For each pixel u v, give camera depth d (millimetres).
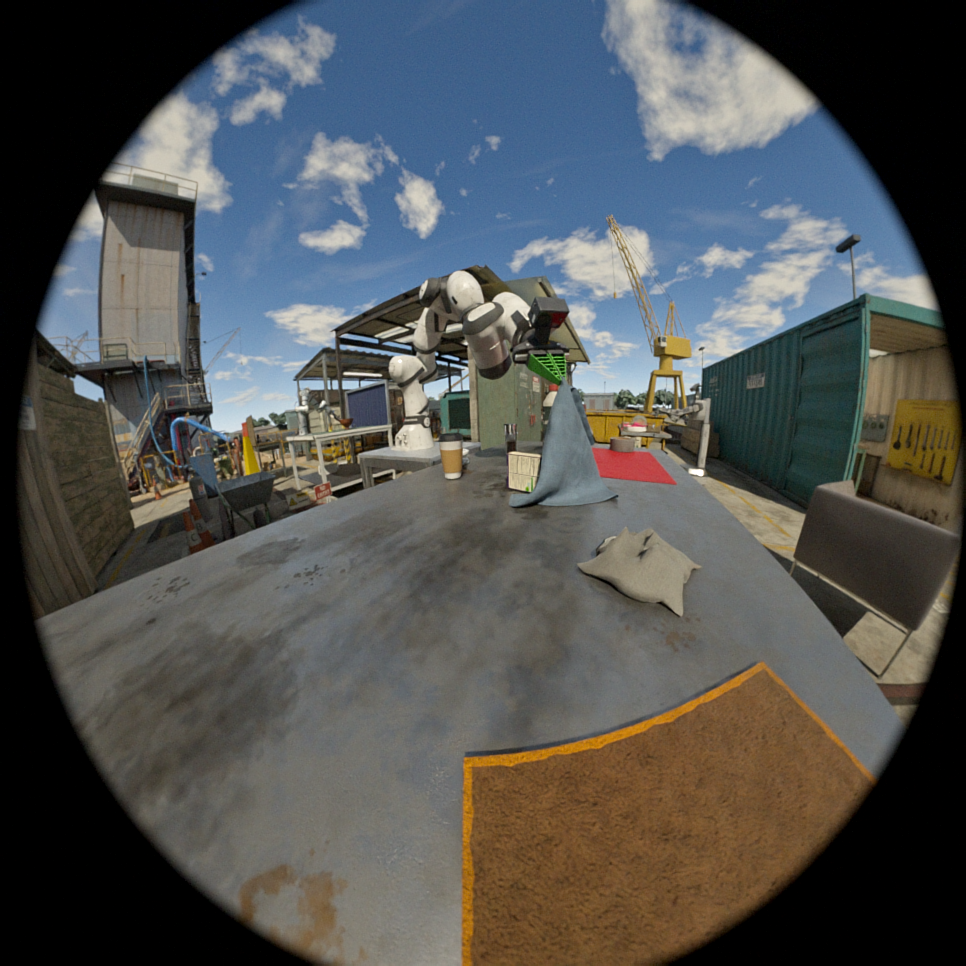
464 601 206
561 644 156
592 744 88
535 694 122
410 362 900
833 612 657
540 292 2459
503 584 227
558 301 374
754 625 128
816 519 713
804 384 1830
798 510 1844
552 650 152
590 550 272
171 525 2037
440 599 208
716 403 4916
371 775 77
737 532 261
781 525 1637
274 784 59
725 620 142
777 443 2537
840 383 1251
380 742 93
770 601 142
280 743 78
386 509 422
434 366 1000
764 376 2800
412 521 372
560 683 128
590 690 120
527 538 311
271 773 63
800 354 1832
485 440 2896
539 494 389
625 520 339
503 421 2713
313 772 71
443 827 60
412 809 65
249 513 2579
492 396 2708
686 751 71
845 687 54
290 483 4086
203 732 65
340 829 52
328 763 77
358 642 157
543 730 101
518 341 472
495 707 116
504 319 486
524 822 60
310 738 86
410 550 290
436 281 677
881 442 1479
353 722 101
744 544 232
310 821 51
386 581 231
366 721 103
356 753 85
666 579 180
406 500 466
